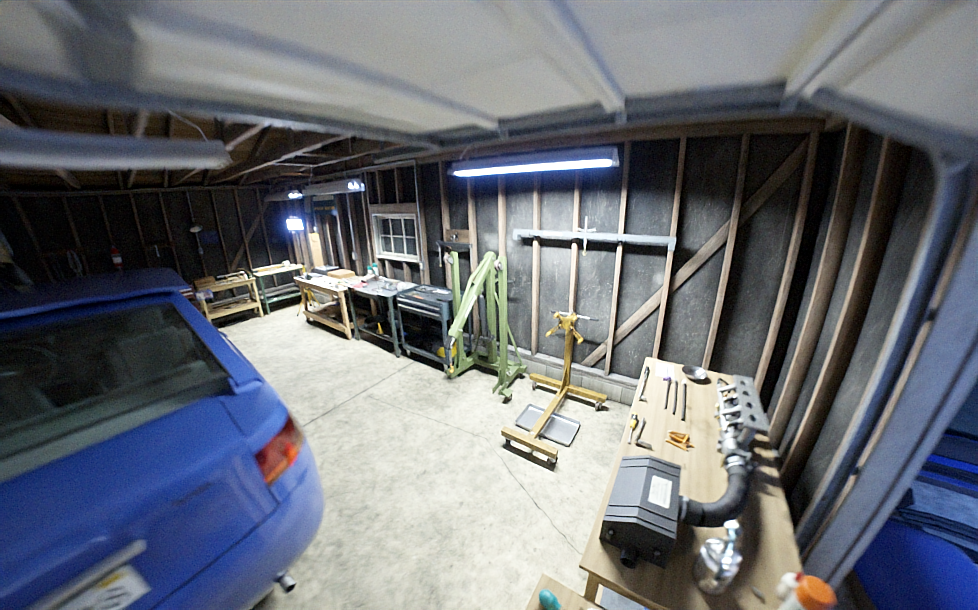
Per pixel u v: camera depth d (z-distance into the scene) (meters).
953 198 0.641
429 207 3.665
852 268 1.322
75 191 3.375
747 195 1.966
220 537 0.824
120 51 0.424
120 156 0.789
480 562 1.509
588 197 2.595
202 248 4.983
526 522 1.735
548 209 2.828
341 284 4.226
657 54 0.649
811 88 0.671
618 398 2.818
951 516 1.426
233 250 5.435
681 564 0.797
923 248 0.695
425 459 2.223
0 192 2.870
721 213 2.083
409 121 1.249
